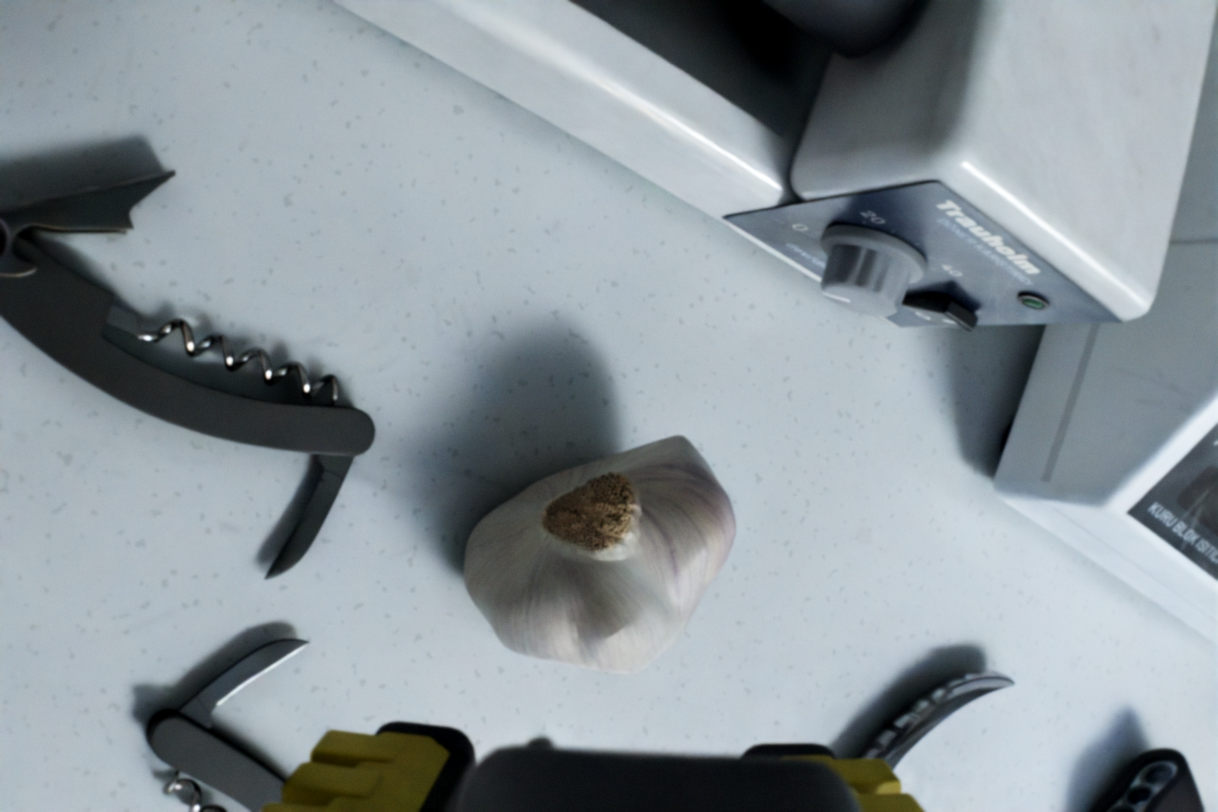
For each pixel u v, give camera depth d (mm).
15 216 248
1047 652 439
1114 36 278
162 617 283
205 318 285
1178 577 398
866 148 275
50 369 267
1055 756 446
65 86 264
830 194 292
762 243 343
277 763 299
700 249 354
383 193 306
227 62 283
